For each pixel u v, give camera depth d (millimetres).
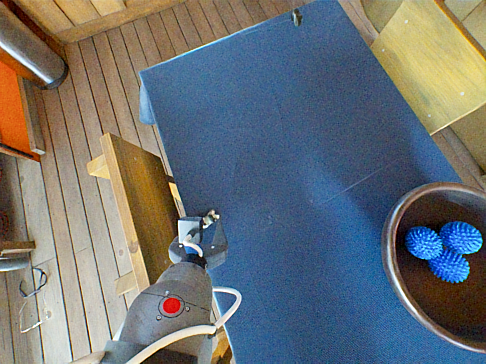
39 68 1478
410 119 656
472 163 1423
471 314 472
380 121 659
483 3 1120
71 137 1516
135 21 1768
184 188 613
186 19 1765
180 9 1793
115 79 1631
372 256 563
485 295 483
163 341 222
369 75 699
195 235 410
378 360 507
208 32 1729
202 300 293
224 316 308
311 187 612
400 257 511
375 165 625
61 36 1657
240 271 559
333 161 630
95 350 1193
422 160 625
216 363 580
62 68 1605
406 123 654
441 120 714
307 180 617
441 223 530
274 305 538
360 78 698
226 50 733
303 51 729
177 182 618
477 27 1173
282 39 742
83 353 1190
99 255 1315
